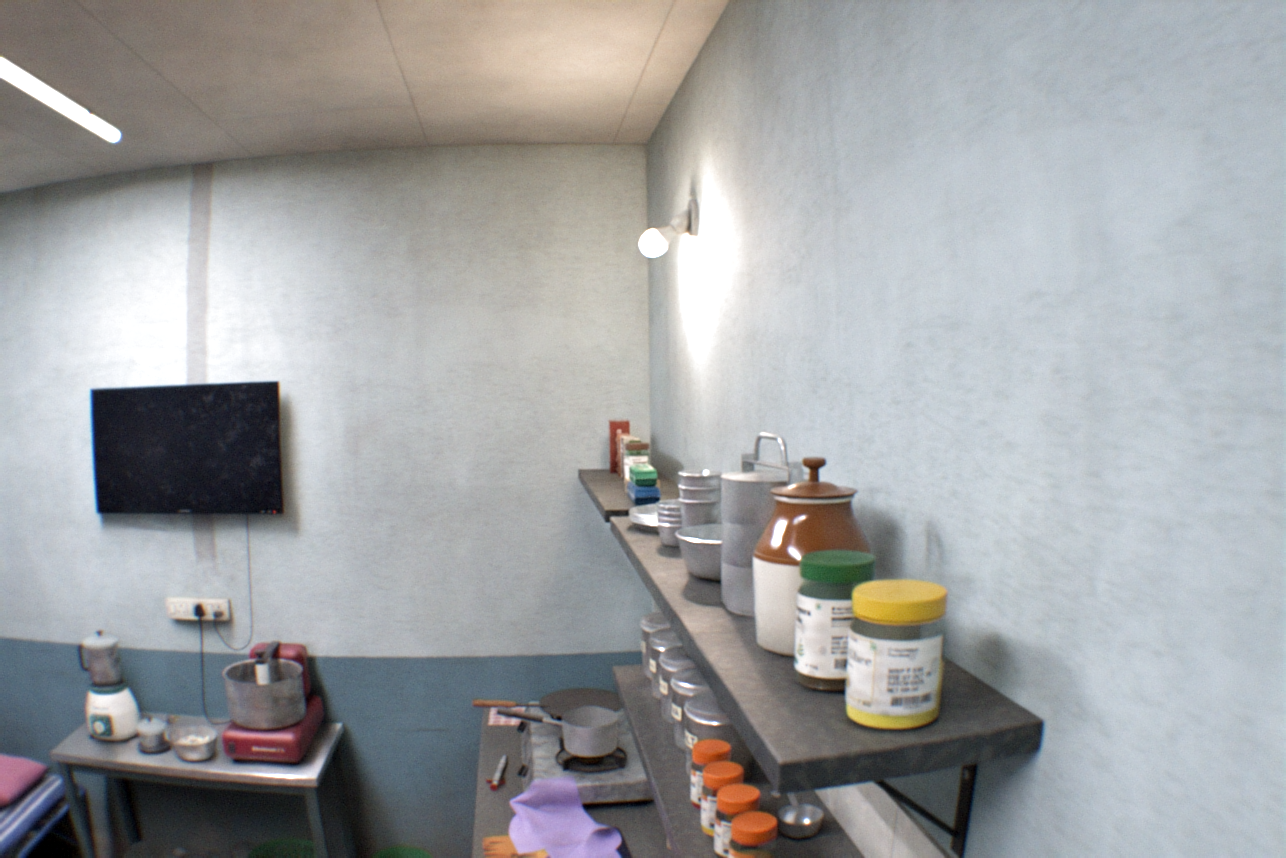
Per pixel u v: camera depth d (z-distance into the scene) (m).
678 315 2.375
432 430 2.850
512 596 2.915
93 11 1.362
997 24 0.694
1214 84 0.430
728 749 1.204
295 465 2.797
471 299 2.840
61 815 2.453
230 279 2.729
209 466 2.692
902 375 0.977
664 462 2.660
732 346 1.785
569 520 2.924
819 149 1.212
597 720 2.366
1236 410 0.448
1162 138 0.496
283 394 2.778
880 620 0.679
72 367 2.664
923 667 0.670
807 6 1.206
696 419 2.168
